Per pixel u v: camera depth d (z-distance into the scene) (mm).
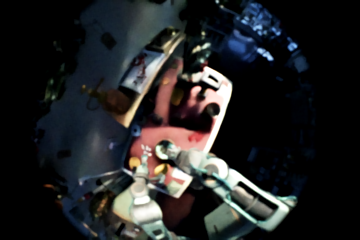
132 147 521
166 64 591
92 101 196
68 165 119
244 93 1250
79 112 156
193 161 210
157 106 531
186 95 529
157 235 108
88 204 182
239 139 1211
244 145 1199
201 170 158
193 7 185
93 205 178
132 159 465
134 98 281
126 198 662
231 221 178
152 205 159
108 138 345
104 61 165
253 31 1129
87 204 173
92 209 165
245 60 1291
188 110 523
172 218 1143
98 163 305
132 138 525
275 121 1182
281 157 443
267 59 719
